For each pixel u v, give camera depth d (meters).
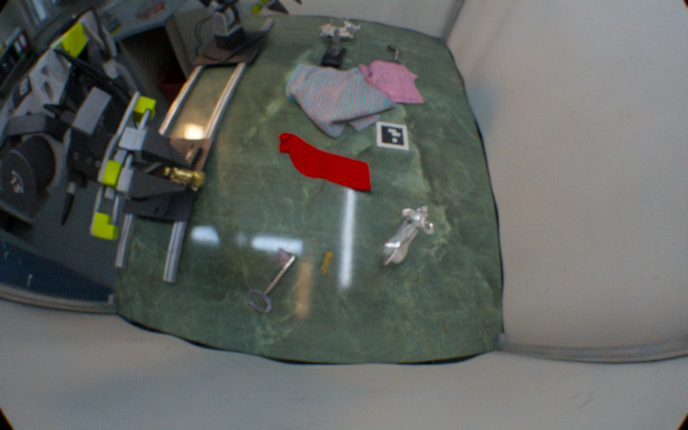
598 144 0.247
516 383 0.235
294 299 0.429
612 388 0.094
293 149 0.528
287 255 0.449
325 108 0.577
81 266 1.078
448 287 0.468
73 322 0.195
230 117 0.556
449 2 0.656
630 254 0.176
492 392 0.224
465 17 0.640
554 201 0.358
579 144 0.291
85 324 0.220
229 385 0.225
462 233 0.515
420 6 0.708
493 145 0.576
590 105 0.247
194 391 0.177
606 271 0.218
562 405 0.126
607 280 0.211
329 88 0.617
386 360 0.405
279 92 0.601
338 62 0.640
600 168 0.246
